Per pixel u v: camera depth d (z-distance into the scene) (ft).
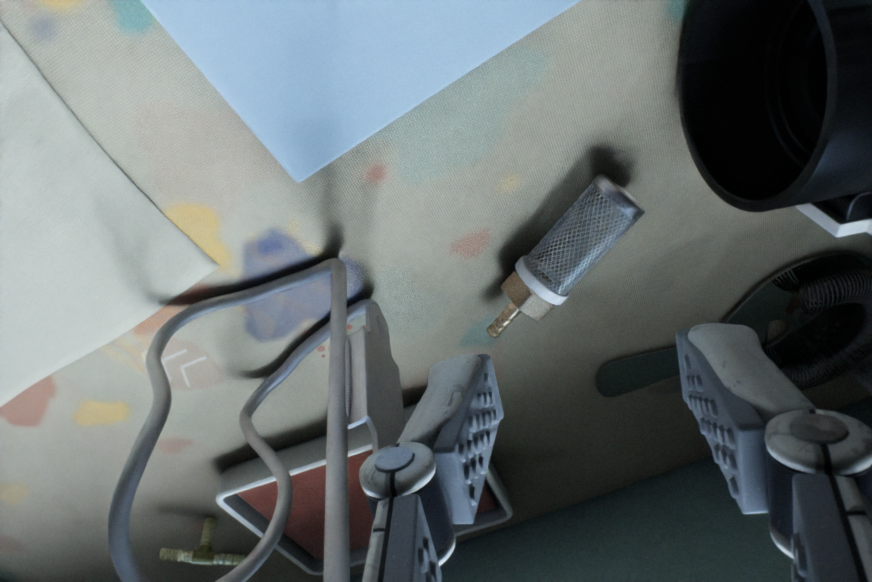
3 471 0.939
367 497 0.254
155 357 0.656
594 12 0.572
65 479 0.970
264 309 0.773
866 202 0.513
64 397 0.839
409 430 0.293
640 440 1.091
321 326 0.805
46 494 0.993
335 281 0.668
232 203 0.665
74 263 0.688
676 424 1.071
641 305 0.852
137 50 0.544
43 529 1.067
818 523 0.164
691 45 0.585
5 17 0.508
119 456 0.943
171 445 0.939
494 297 0.807
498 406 0.370
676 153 0.690
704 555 1.064
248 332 0.796
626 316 0.864
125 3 0.514
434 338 0.846
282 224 0.691
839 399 1.092
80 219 0.650
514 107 0.629
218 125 0.603
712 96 0.616
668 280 0.826
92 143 0.595
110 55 0.543
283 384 0.873
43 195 0.625
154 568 1.208
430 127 0.633
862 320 0.876
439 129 0.636
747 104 0.618
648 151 0.684
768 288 0.849
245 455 0.977
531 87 0.617
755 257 0.817
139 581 0.497
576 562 1.164
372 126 0.591
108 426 0.891
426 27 0.534
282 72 0.545
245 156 0.629
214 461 0.979
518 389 0.945
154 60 0.552
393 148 0.644
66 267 0.690
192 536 1.135
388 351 0.630
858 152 0.423
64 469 0.951
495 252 0.756
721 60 0.600
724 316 0.891
